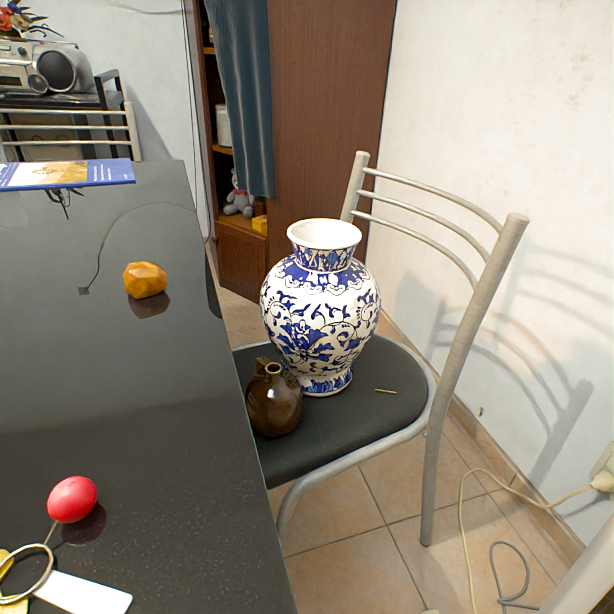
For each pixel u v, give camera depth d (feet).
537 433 3.337
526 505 3.546
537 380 3.260
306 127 4.744
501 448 3.772
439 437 2.329
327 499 3.537
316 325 2.027
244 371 2.637
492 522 3.426
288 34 4.198
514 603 2.906
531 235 3.122
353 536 3.283
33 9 5.317
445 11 3.703
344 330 2.061
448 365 2.057
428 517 2.915
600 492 2.876
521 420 3.487
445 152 3.960
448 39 3.710
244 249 5.676
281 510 2.087
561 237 2.879
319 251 1.979
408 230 2.580
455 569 3.103
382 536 3.288
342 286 2.058
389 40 4.526
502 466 3.768
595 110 2.547
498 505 3.556
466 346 1.966
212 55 6.080
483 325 3.782
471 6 3.403
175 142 6.596
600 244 2.622
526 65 2.970
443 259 4.231
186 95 6.298
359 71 4.598
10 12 4.819
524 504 3.576
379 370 2.697
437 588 2.990
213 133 6.024
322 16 4.208
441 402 2.161
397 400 2.477
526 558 3.198
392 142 4.871
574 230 2.778
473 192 3.665
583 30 2.565
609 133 2.485
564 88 2.719
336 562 3.108
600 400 2.771
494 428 3.831
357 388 2.546
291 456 2.116
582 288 2.780
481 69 3.380
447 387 2.105
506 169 3.267
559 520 3.230
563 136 2.765
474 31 3.403
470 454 3.996
